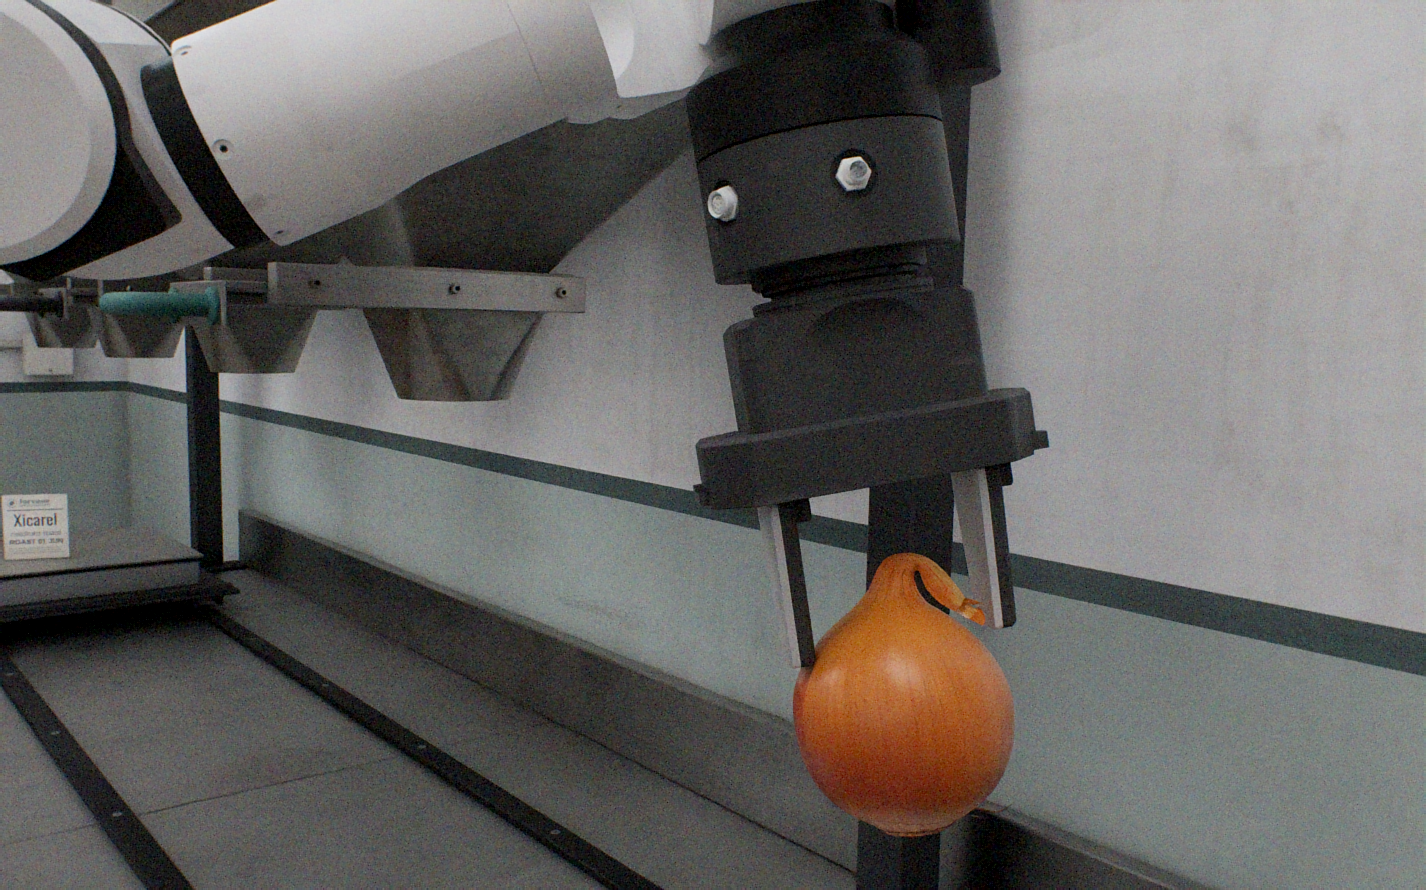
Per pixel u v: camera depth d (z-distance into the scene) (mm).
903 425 408
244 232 396
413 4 380
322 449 1739
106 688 1311
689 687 1062
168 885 846
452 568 1439
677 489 1085
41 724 1170
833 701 414
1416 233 601
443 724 1219
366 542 1634
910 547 745
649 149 705
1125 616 739
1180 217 697
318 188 388
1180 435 705
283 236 403
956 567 840
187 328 1895
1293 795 664
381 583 1549
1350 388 629
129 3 734
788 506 416
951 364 412
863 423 407
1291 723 662
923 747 402
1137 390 725
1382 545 621
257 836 947
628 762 1124
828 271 400
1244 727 683
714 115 401
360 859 911
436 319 705
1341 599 638
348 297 646
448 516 1440
